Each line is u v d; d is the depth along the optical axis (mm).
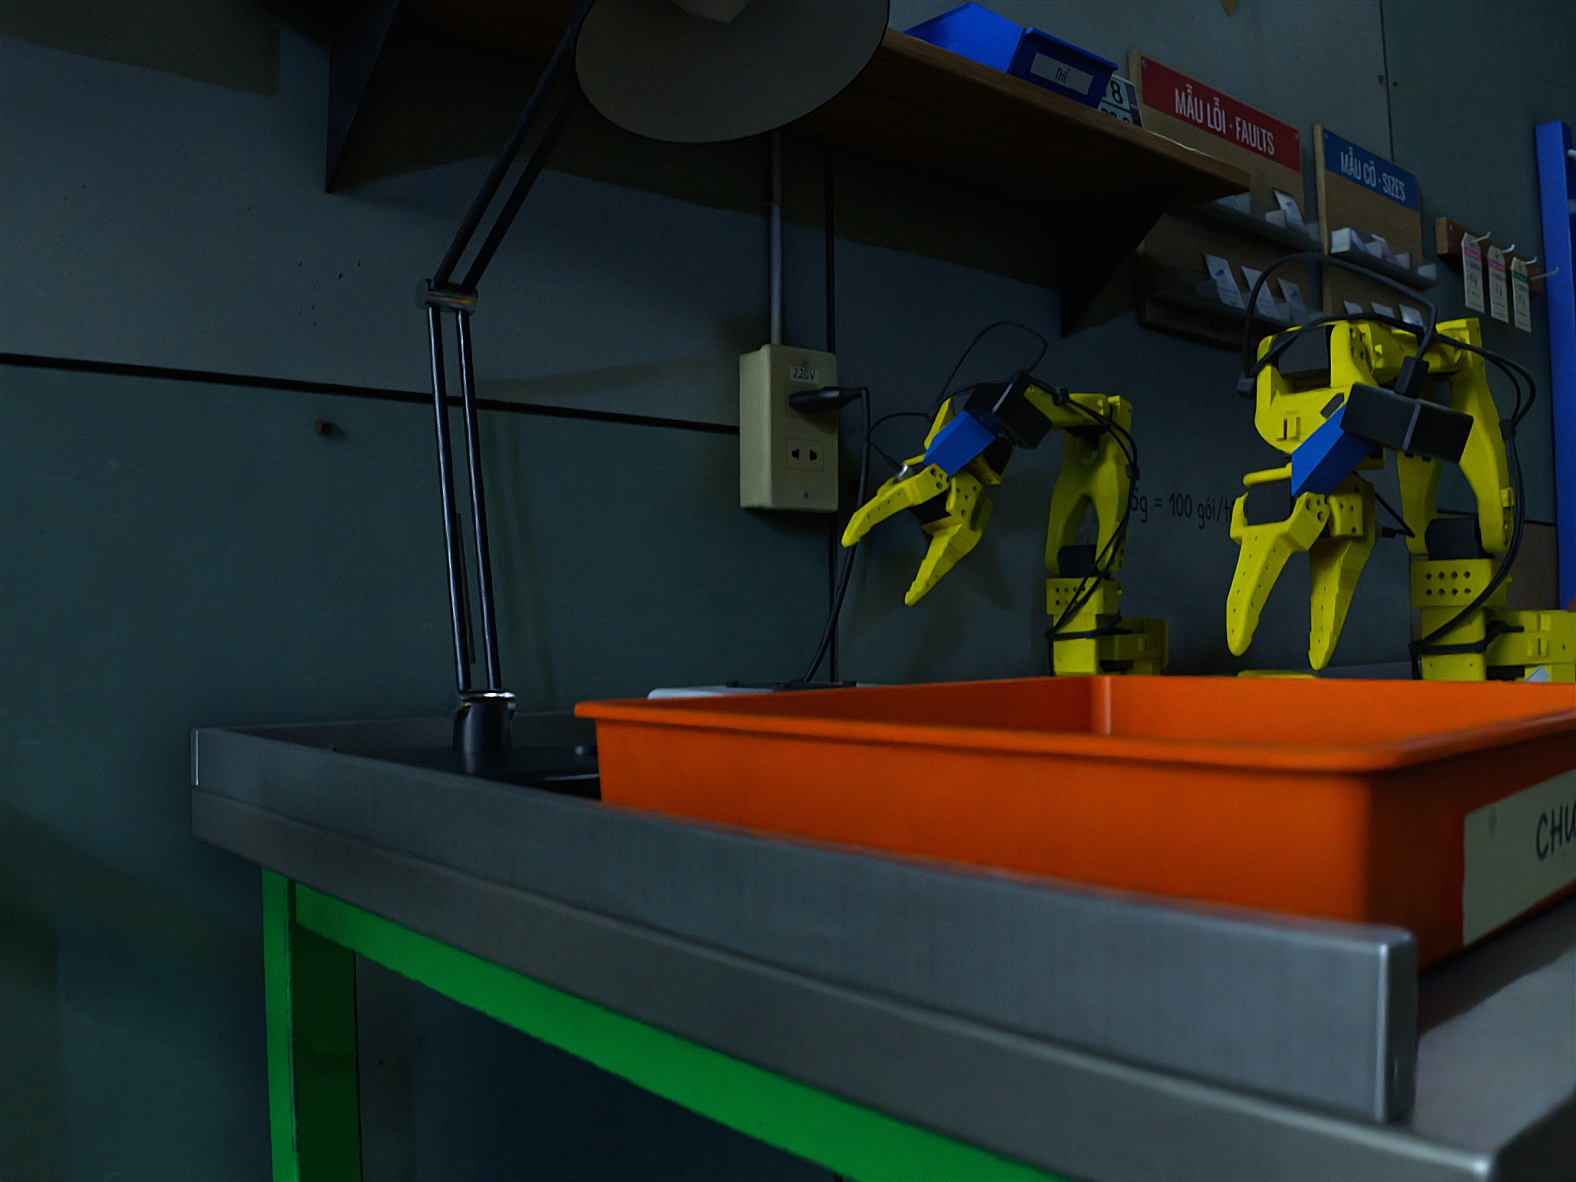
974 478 942
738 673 999
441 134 856
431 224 851
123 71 727
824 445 1012
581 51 572
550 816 433
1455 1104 230
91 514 714
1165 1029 256
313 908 687
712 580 987
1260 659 1464
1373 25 1717
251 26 776
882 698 589
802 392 984
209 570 756
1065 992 275
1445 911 317
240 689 765
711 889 367
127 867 720
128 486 728
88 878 706
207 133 759
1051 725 667
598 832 411
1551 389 2076
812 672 950
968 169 1118
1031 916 282
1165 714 665
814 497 1004
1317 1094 231
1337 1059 228
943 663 1139
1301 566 1528
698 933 372
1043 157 1087
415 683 836
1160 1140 256
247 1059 758
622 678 934
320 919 679
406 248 839
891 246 1115
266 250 781
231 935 756
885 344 1107
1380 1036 223
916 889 308
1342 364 672
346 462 811
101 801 713
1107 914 267
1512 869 341
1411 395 603
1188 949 253
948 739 351
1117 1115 264
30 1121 679
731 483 1000
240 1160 751
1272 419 698
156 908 729
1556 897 377
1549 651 822
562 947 427
